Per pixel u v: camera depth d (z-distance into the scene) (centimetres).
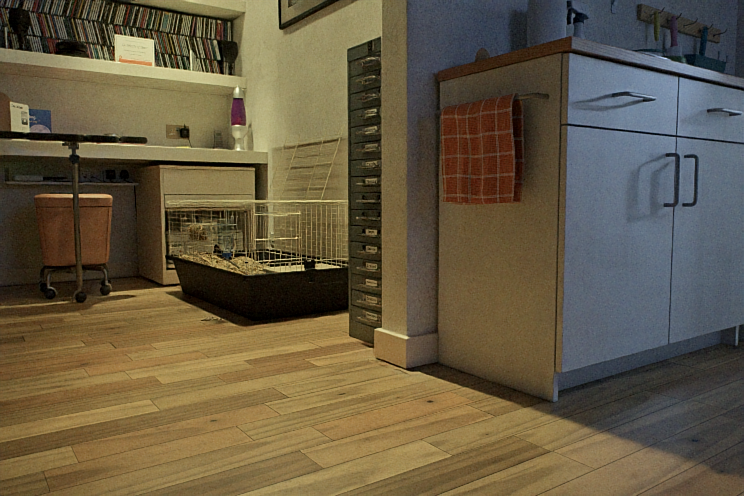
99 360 173.6
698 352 180.4
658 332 157.2
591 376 152.2
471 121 145.2
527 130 138.9
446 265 164.3
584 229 135.9
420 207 164.2
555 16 169.4
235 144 351.4
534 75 136.4
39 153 276.3
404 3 158.1
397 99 162.5
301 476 100.8
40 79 327.4
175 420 126.5
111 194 352.2
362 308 195.5
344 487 96.9
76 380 154.6
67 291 303.5
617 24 210.7
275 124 332.4
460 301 160.4
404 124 160.6
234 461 106.7
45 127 318.3
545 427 122.0
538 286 138.4
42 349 186.6
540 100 135.4
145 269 347.1
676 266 160.3
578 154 132.9
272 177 338.8
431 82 163.5
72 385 150.4
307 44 298.5
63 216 273.9
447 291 164.4
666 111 152.5
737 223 179.0
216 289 253.4
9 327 218.7
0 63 292.9
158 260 323.4
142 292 299.4
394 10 161.7
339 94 276.3
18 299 279.7
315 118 295.6
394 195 165.8
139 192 349.8
